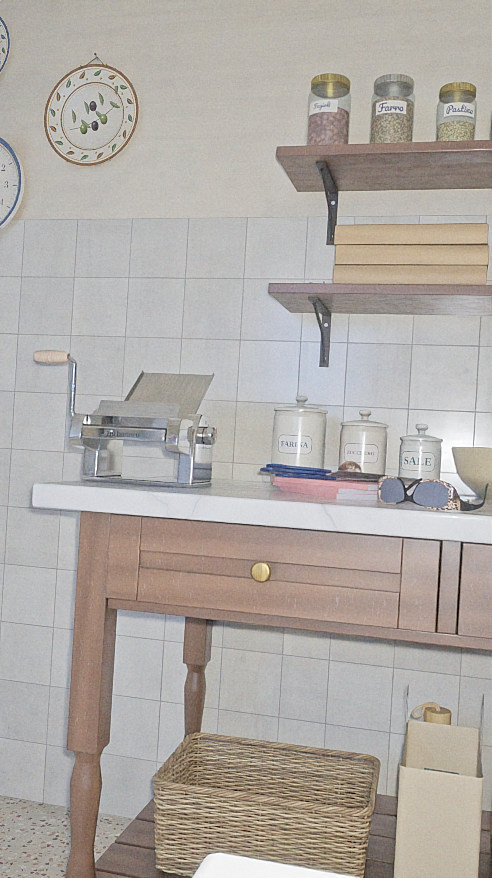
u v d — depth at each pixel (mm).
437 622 1240
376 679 1922
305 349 1977
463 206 1895
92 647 1362
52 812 2067
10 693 2145
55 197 2141
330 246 1967
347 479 1523
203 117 2049
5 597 2153
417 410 1911
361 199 1952
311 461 1814
